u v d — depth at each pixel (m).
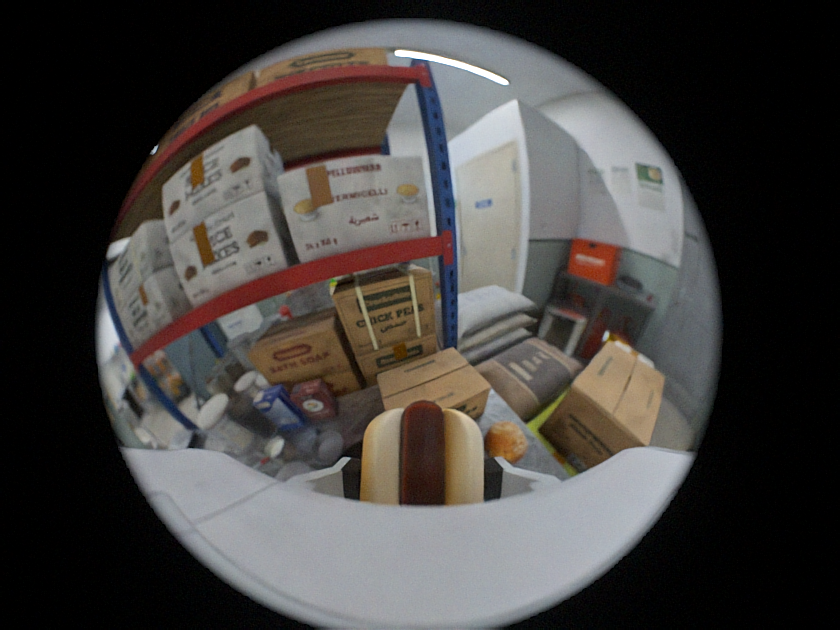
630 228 0.719
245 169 0.203
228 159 0.167
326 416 0.449
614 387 0.242
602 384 0.261
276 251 0.322
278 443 0.345
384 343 0.556
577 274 1.209
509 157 0.901
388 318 0.512
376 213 0.355
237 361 0.636
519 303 0.910
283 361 0.465
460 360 0.419
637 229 0.653
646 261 0.676
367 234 0.373
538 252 1.218
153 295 0.184
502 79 0.495
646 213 0.493
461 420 0.070
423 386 0.366
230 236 0.258
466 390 0.338
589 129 0.491
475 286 2.001
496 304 0.886
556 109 0.602
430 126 0.264
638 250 0.722
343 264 0.374
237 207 0.237
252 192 0.240
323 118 0.301
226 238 0.255
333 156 0.552
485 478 0.063
